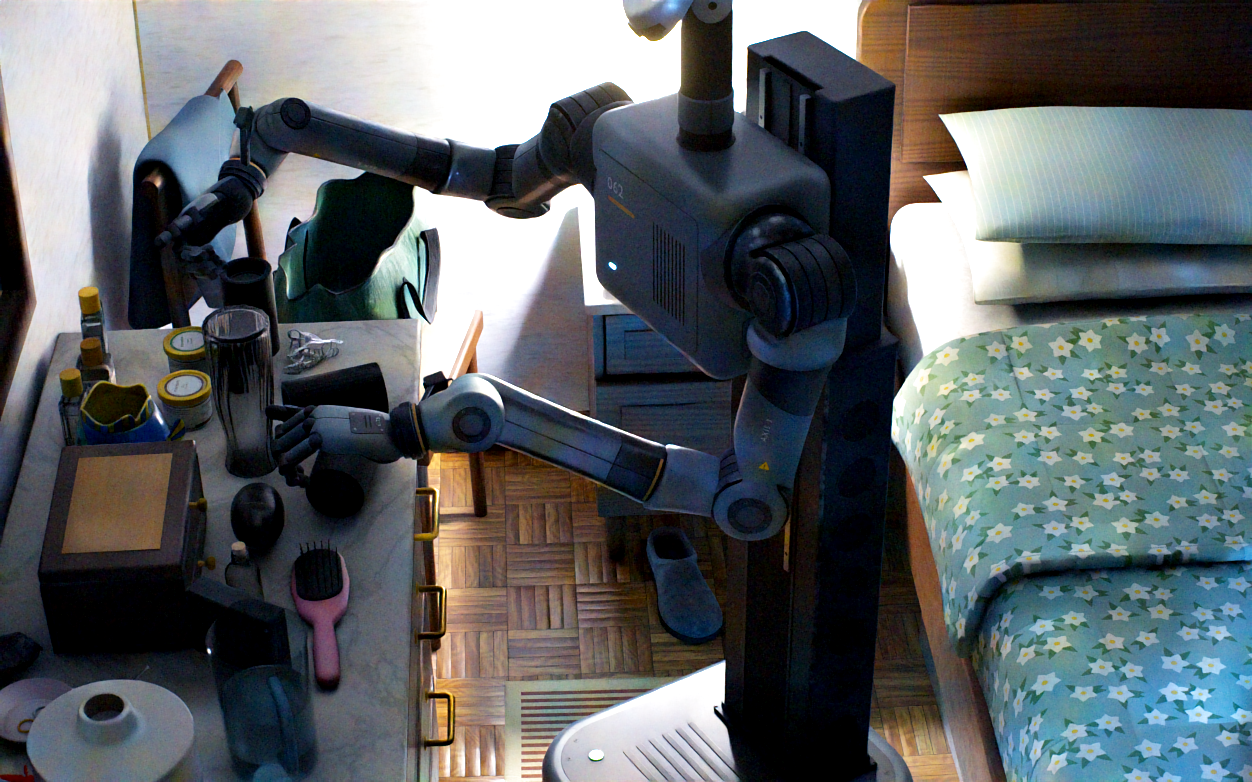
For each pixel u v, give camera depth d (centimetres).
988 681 301.5
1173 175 356.2
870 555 293.4
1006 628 295.2
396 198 378.9
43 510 264.8
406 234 362.3
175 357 284.6
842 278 242.7
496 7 377.2
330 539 260.0
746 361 258.6
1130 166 358.2
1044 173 357.0
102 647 241.7
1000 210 352.4
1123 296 357.7
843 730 308.6
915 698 365.8
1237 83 384.2
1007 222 350.4
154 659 241.8
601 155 264.5
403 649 243.5
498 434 250.7
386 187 377.4
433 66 382.6
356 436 249.4
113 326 349.4
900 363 388.7
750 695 316.5
